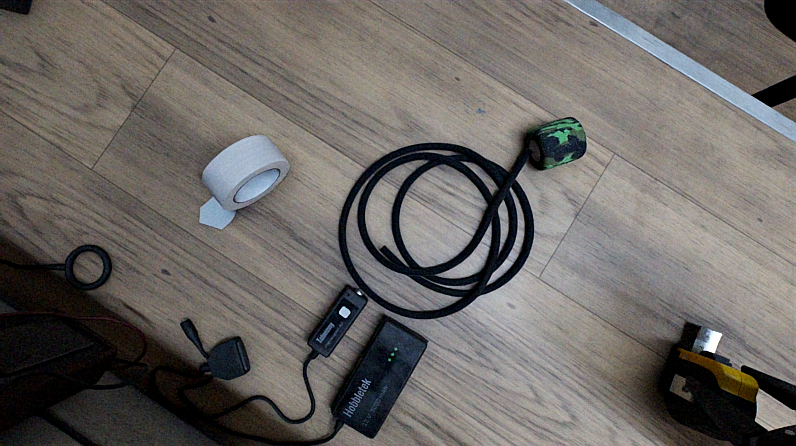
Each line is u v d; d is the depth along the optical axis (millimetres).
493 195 476
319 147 478
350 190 475
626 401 463
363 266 470
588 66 487
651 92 486
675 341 467
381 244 472
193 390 459
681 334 468
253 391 460
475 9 490
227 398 459
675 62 488
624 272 472
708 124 484
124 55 483
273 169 422
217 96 481
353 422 429
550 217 475
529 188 477
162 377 460
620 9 1346
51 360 319
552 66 487
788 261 474
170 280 467
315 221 473
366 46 486
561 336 467
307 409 459
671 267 473
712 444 461
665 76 487
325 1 489
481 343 465
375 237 472
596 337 467
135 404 428
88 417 378
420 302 468
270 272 468
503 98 484
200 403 458
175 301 465
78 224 470
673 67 489
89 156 475
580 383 464
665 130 483
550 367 464
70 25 485
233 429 457
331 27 487
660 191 478
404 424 459
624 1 1347
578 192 477
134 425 401
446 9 490
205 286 467
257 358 462
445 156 462
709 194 479
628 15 1345
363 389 431
